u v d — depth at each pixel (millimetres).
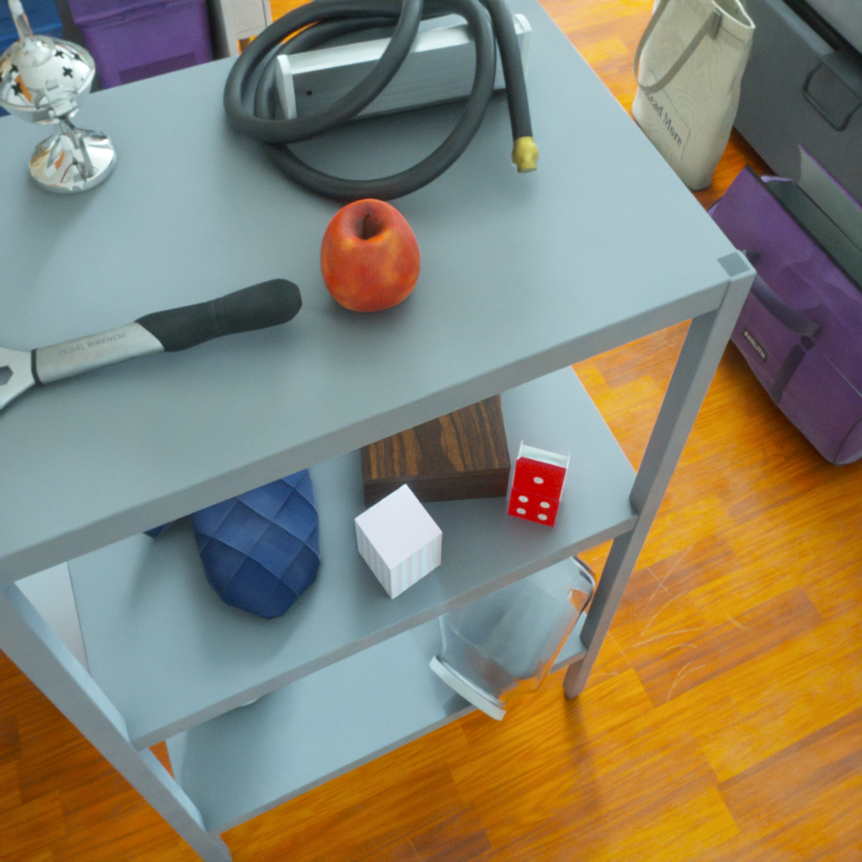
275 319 601
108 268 656
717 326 700
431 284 653
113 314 633
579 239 680
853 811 1305
